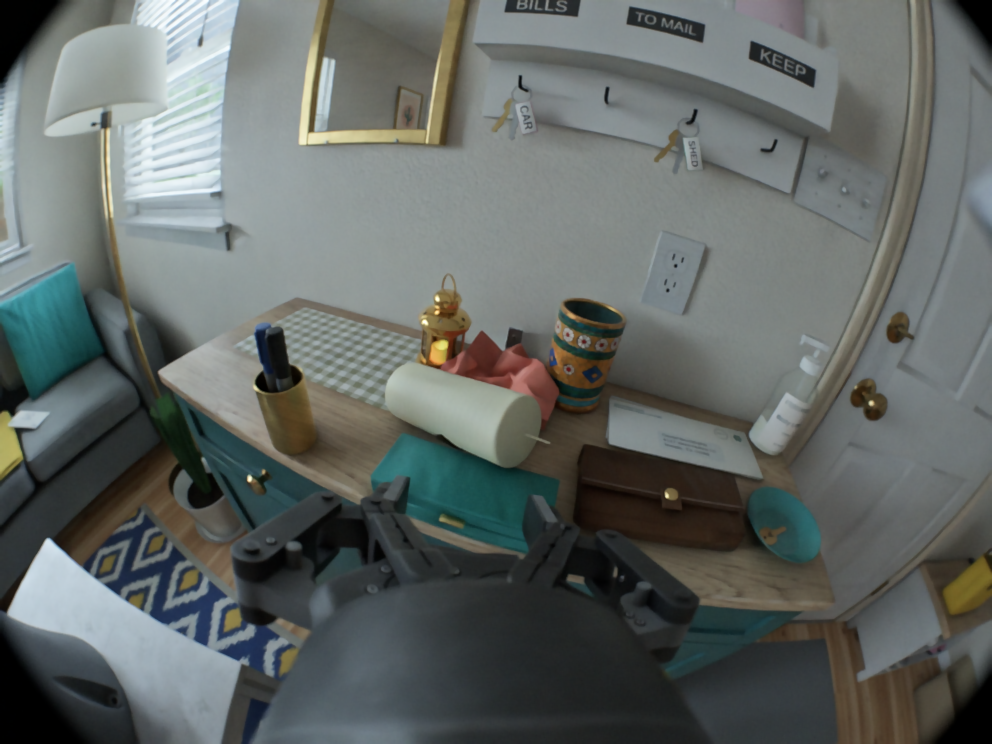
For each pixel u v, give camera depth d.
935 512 0.455
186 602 0.607
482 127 0.443
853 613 0.703
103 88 0.253
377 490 0.149
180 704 0.141
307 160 0.533
